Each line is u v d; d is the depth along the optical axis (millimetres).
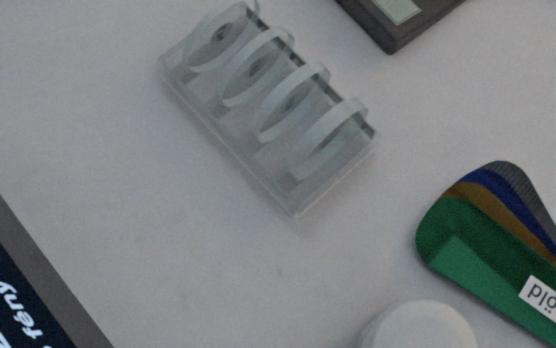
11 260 355
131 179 436
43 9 484
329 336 410
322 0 487
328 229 432
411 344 350
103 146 443
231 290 416
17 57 465
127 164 439
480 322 417
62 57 463
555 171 452
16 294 330
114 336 404
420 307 358
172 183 437
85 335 367
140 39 470
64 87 455
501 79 473
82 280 413
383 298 419
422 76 471
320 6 485
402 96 465
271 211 434
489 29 486
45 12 482
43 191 431
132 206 430
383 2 465
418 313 356
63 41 468
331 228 432
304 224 432
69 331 353
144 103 454
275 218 432
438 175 447
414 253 429
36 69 460
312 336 409
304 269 423
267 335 408
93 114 450
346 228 433
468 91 469
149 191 434
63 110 449
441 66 474
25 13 485
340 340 409
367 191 441
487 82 472
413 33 465
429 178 446
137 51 466
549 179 450
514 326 417
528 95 470
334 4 486
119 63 463
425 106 463
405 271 425
